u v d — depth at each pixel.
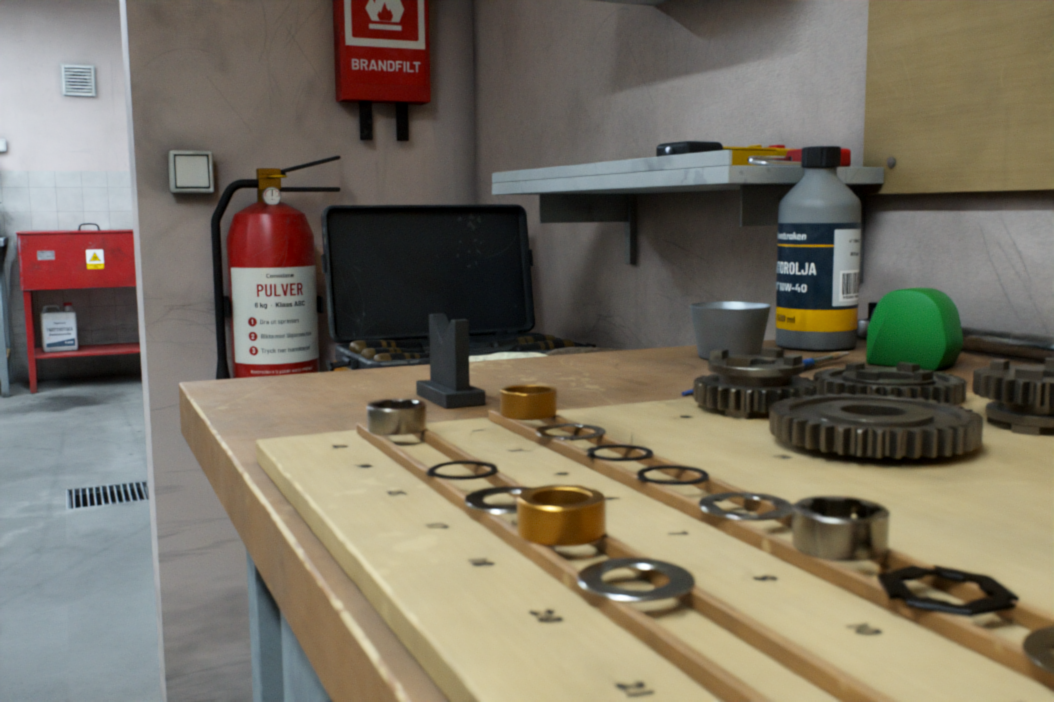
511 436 0.529
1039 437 0.515
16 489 3.891
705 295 1.323
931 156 0.946
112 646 2.467
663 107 1.386
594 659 0.266
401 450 0.474
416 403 0.523
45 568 3.017
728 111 1.253
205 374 1.861
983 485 0.428
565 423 0.526
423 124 1.971
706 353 0.870
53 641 2.499
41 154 6.315
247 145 1.843
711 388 0.574
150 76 1.764
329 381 0.781
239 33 1.815
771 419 0.501
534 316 1.713
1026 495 0.412
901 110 0.975
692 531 0.370
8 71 6.190
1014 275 0.891
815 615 0.293
